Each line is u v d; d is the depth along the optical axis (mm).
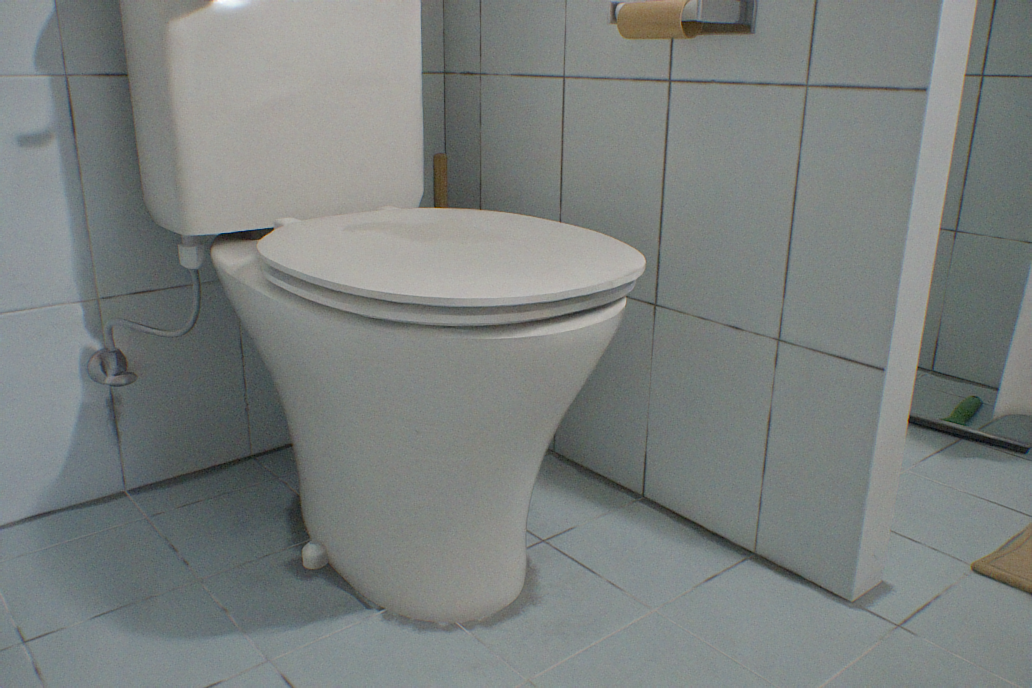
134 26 1076
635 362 1277
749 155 1060
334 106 1175
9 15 1082
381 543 1021
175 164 1078
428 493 952
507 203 1435
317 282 837
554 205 1347
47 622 1018
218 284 1337
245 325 1101
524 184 1393
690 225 1150
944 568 1142
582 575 1120
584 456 1406
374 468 972
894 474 1056
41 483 1244
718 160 1096
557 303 818
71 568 1125
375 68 1199
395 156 1254
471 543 991
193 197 1092
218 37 1057
